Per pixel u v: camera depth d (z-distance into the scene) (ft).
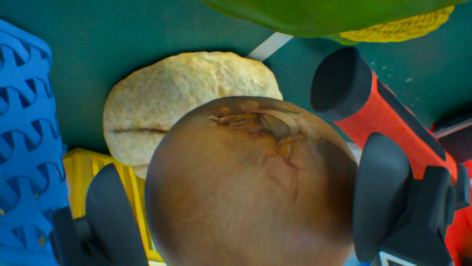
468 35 1.405
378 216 0.695
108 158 1.595
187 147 0.772
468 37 1.413
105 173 0.744
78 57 1.258
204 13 1.194
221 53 1.293
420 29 0.991
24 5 1.098
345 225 0.775
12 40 1.123
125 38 1.226
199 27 1.230
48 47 1.196
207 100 1.247
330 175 0.772
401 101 1.644
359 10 0.876
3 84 1.070
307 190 0.748
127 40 1.233
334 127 1.723
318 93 1.319
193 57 1.278
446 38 1.403
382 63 1.457
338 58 1.346
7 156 1.024
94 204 0.731
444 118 1.778
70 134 1.534
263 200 0.734
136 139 1.300
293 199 0.741
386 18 0.908
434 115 1.751
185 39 1.259
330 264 0.780
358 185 0.694
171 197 0.765
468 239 1.673
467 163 1.828
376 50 1.403
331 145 0.796
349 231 0.783
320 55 1.387
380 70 1.485
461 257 1.565
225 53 1.295
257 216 0.733
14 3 1.090
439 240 0.635
